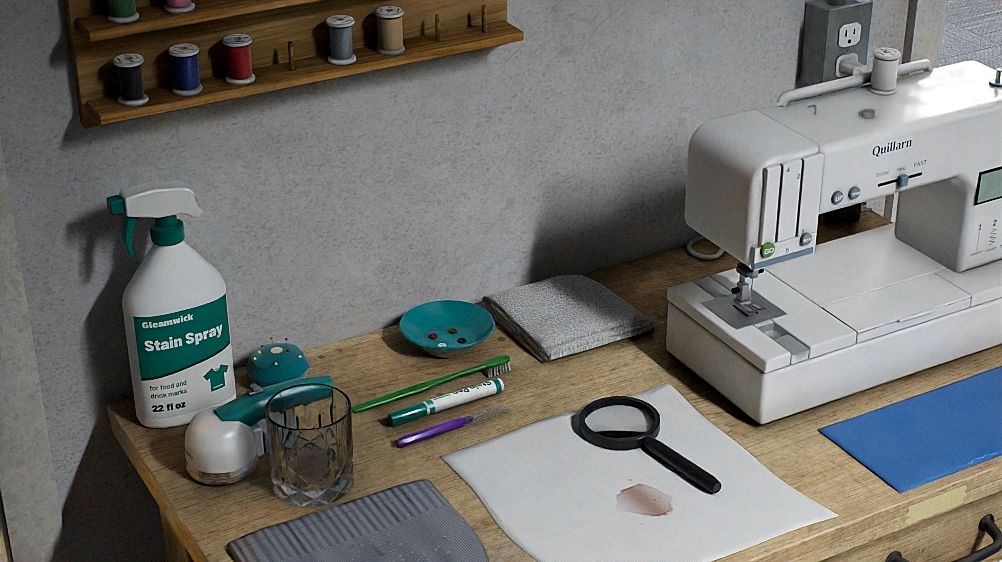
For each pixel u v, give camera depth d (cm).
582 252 205.0
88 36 156.2
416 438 172.0
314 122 178.6
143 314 168.1
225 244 179.6
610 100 197.2
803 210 168.4
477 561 154.1
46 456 177.9
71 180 167.6
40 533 181.7
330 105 178.7
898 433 173.4
